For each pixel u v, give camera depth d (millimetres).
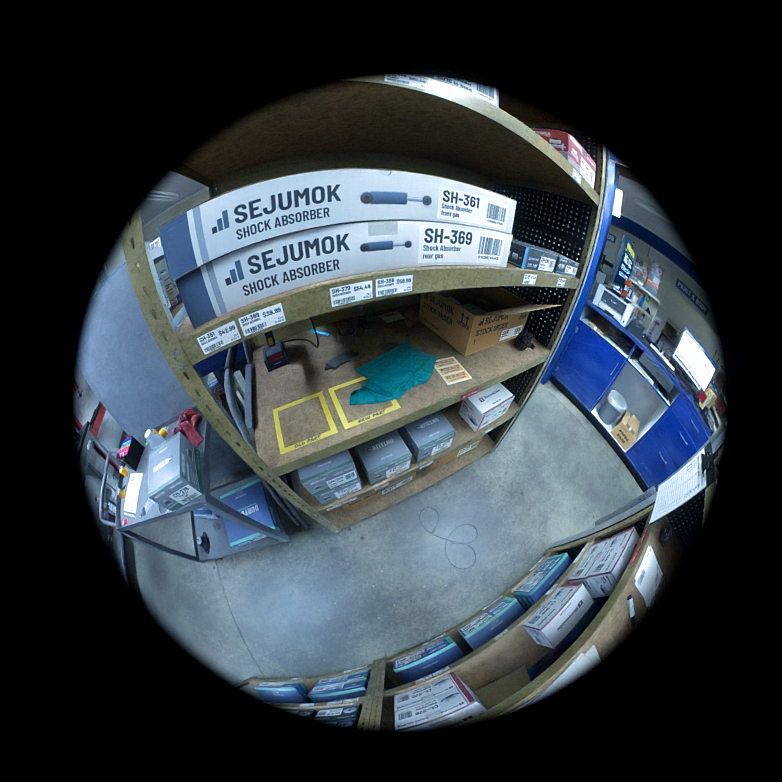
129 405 518
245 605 720
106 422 904
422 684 316
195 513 835
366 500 1174
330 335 855
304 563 999
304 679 413
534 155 241
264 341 824
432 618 818
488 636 593
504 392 1070
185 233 117
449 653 549
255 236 183
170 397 690
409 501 1308
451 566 1032
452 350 816
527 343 803
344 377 702
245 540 827
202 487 480
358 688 350
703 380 483
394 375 703
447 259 349
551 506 1233
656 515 312
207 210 117
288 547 1050
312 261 255
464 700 167
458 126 203
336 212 214
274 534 808
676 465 745
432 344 836
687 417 636
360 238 261
